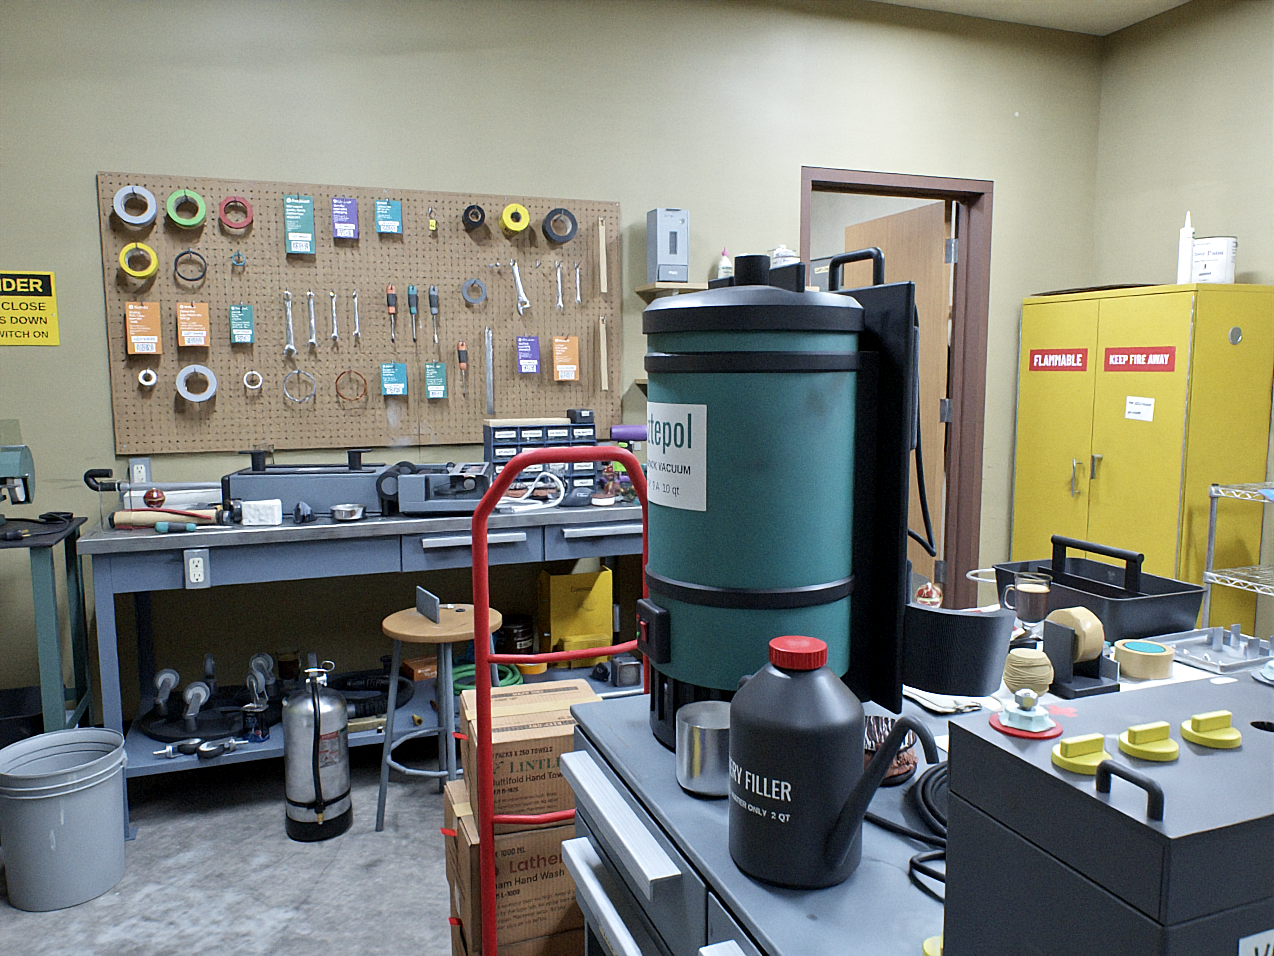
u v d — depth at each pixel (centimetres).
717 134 385.3
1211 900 49.2
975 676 110.6
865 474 114.1
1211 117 398.2
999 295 443.2
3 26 297.8
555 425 337.8
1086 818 52.8
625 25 367.1
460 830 167.8
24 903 232.7
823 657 84.8
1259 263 381.5
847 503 109.7
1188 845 48.2
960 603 462.3
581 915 169.3
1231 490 346.0
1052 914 55.5
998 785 59.3
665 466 109.5
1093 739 56.4
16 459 267.9
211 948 217.9
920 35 413.3
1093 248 459.0
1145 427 380.8
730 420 103.6
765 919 78.8
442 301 351.8
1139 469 384.4
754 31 386.1
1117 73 441.5
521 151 358.4
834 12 397.7
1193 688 69.5
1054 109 442.6
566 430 339.4
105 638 260.9
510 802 162.8
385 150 341.4
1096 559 407.0
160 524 261.7
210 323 327.5
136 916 230.7
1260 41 377.1
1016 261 444.5
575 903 168.6
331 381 341.1
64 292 311.3
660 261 365.1
